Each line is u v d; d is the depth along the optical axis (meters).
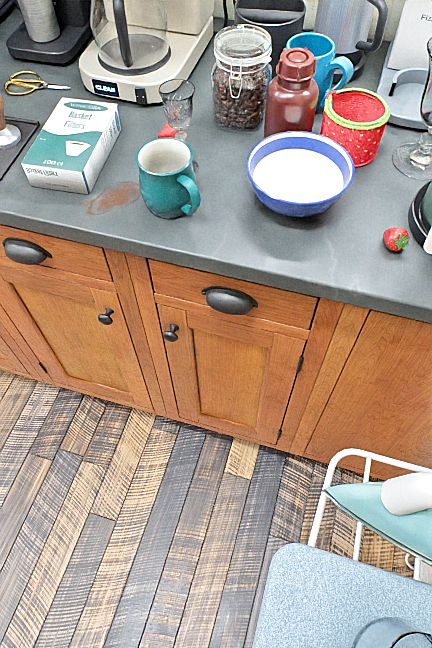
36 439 1.512
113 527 1.373
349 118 0.829
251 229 0.735
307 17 1.007
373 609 0.504
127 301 0.934
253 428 1.313
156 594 1.284
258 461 1.463
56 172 0.752
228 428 1.357
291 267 0.696
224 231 0.734
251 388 1.113
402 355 0.811
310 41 0.834
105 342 1.142
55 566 1.323
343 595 0.511
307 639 0.491
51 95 0.923
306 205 0.672
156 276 0.833
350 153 0.777
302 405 1.089
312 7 0.988
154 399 1.340
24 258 0.864
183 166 0.746
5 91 0.933
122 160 0.823
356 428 1.105
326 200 0.672
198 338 0.990
